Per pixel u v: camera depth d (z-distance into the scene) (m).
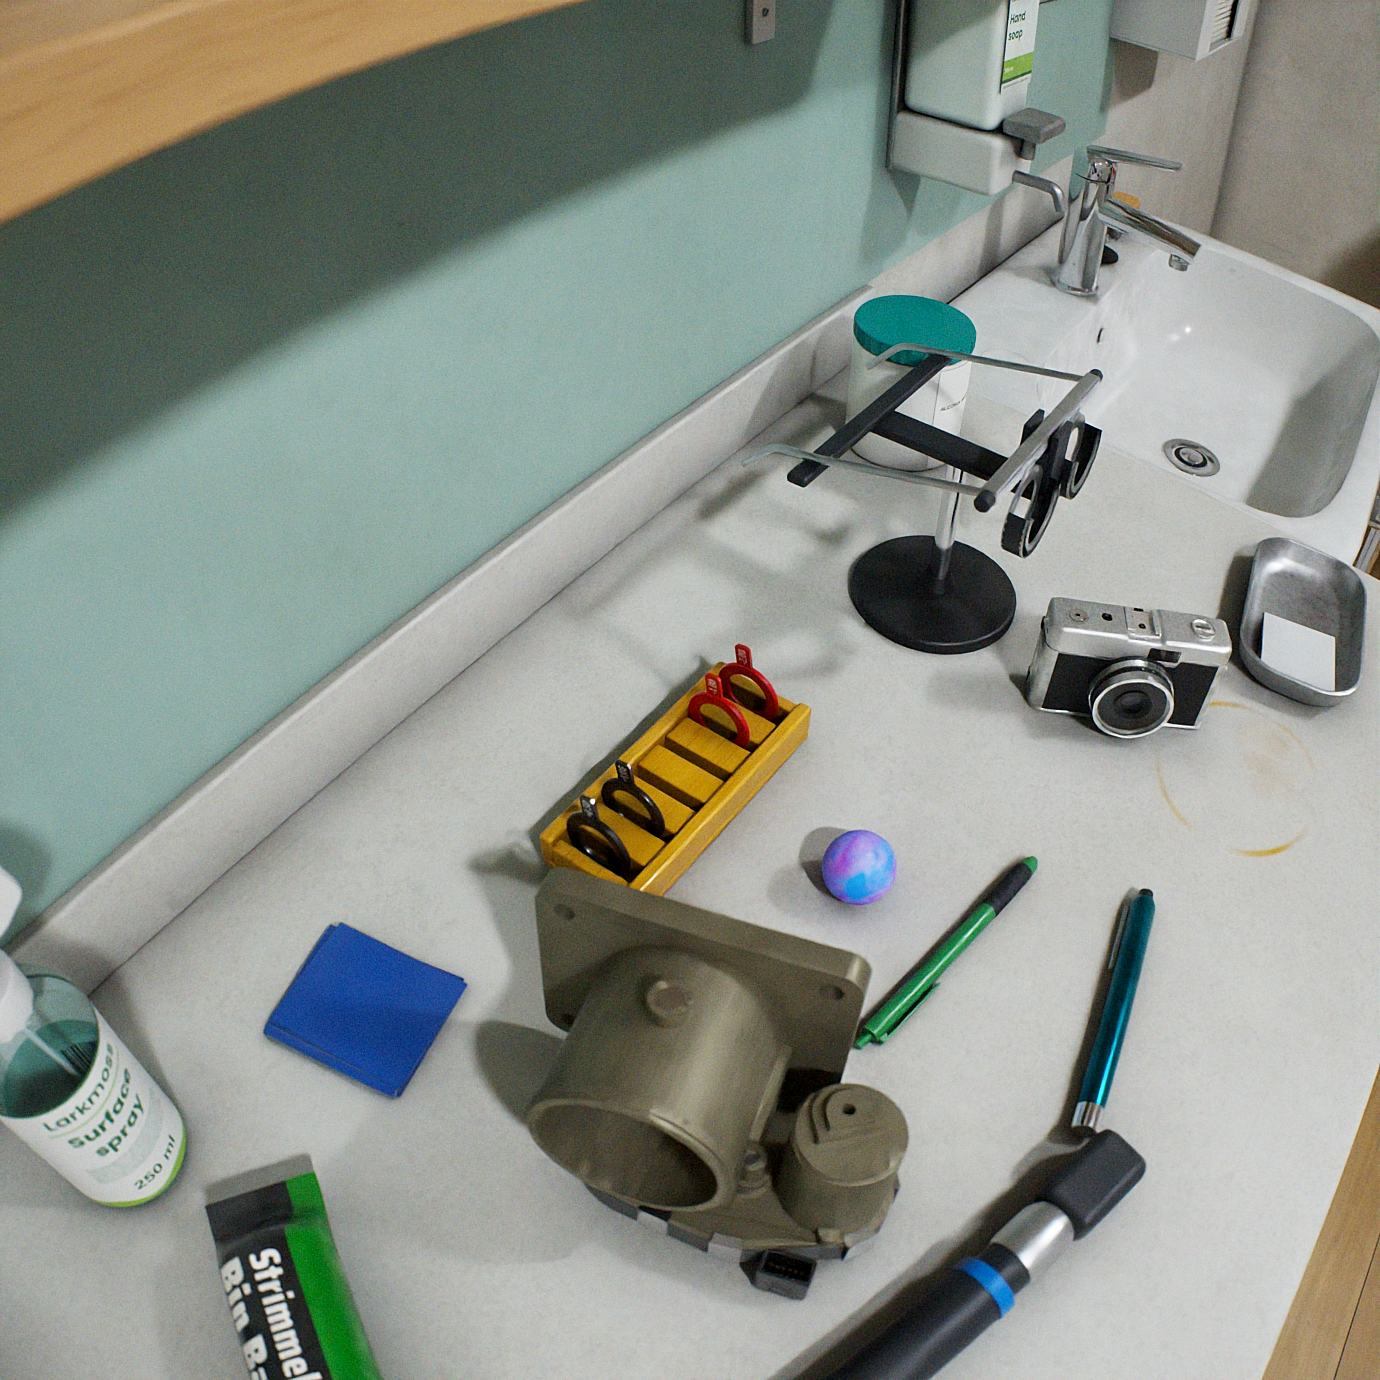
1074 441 0.839
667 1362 0.405
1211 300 1.220
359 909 0.555
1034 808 0.598
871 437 0.795
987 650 0.681
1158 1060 0.493
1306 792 0.602
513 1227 0.445
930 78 0.748
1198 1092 0.479
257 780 0.558
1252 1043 0.495
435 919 0.552
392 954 0.531
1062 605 0.613
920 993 0.516
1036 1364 0.397
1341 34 1.669
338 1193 0.452
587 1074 0.385
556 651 0.679
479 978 0.530
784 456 0.816
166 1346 0.396
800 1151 0.397
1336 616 0.703
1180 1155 0.458
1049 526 0.765
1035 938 0.543
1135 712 0.616
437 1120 0.479
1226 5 1.117
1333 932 0.535
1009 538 0.578
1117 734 0.626
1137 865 0.571
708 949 0.417
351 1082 0.490
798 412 0.856
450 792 0.607
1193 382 1.214
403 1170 0.462
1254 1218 0.432
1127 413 1.155
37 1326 0.395
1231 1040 0.497
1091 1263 0.426
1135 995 0.518
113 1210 0.436
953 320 0.764
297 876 0.568
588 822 0.544
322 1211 0.420
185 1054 0.495
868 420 0.641
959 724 0.640
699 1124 0.376
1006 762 0.620
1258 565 0.727
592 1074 0.384
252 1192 0.427
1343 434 1.092
